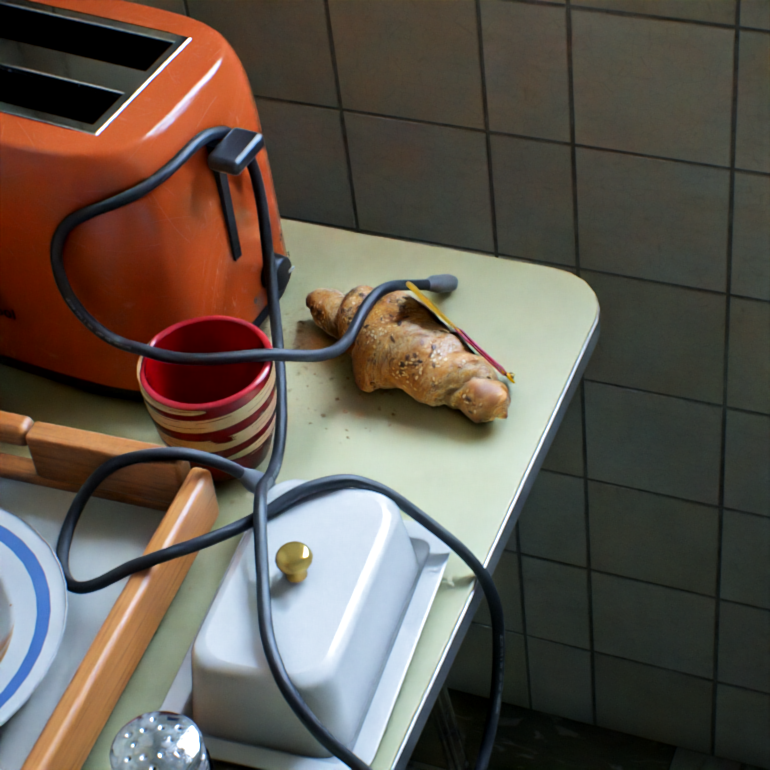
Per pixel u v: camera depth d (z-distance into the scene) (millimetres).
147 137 1084
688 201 1402
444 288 1235
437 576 1058
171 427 1100
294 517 1036
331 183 1525
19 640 1011
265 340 1116
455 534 1098
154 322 1146
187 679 1022
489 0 1346
